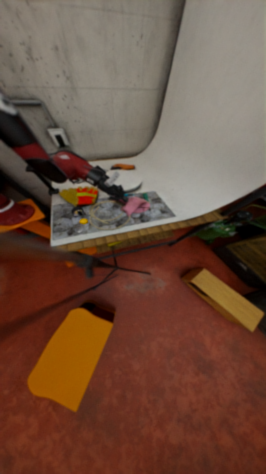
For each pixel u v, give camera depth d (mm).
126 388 705
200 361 780
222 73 397
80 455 578
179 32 477
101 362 767
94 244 471
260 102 342
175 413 657
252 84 344
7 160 796
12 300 962
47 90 560
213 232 1094
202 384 722
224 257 1165
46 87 551
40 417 639
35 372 597
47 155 288
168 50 537
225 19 350
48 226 711
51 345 658
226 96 408
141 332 861
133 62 544
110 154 934
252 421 648
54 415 644
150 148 882
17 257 1185
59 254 127
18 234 1096
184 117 587
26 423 627
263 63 314
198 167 589
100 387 705
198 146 568
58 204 600
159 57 549
